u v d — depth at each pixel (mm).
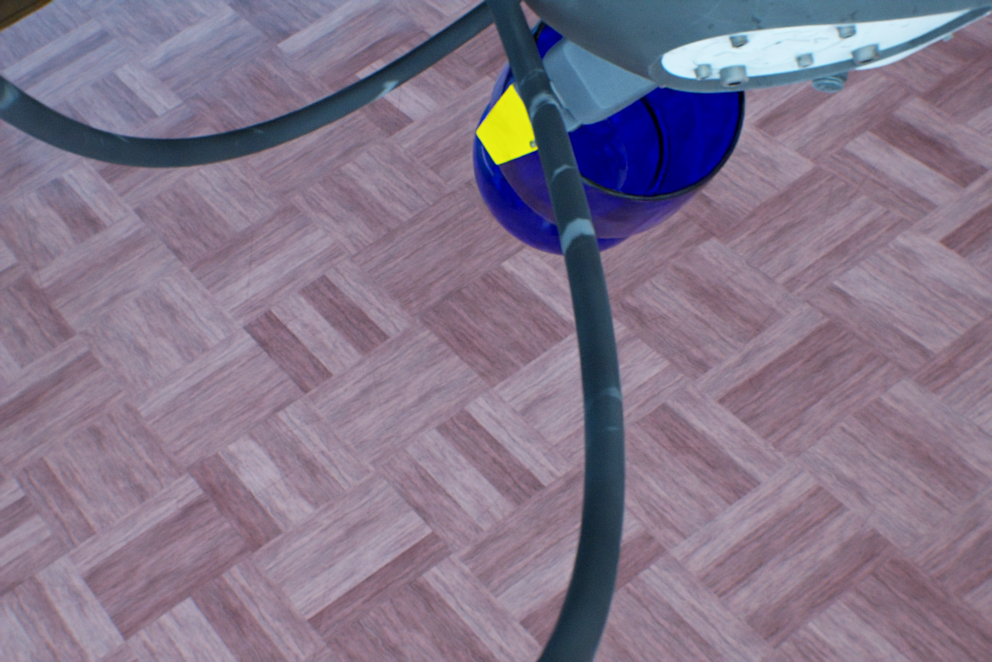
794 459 868
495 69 1147
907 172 988
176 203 1132
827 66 399
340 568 890
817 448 869
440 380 965
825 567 820
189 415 994
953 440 852
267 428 972
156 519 945
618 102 529
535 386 944
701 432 894
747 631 806
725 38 357
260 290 1053
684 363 930
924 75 1041
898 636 785
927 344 898
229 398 995
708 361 926
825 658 787
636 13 350
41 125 327
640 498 875
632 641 818
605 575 242
